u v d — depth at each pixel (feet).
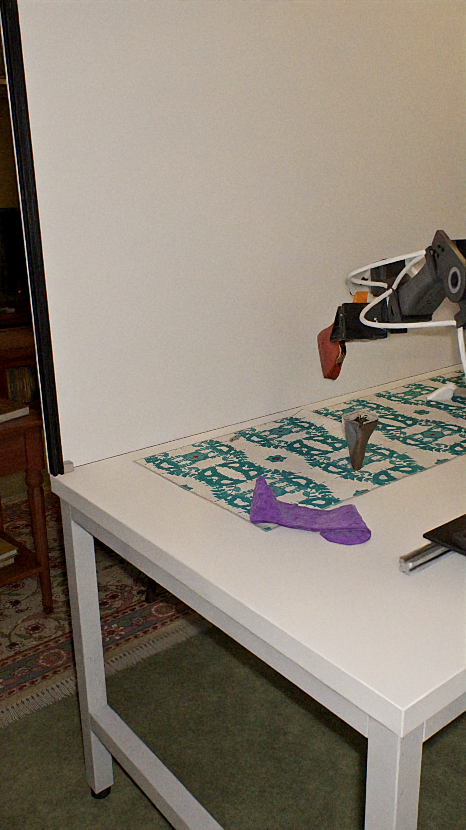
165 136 4.231
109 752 4.828
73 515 4.185
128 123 4.068
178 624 6.752
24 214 3.793
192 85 4.266
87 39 3.817
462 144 5.952
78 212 4.001
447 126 5.783
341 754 5.221
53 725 5.557
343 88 5.007
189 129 4.320
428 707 2.400
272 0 4.482
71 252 4.028
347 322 4.678
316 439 4.737
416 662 2.525
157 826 4.669
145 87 4.083
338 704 2.608
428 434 4.791
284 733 5.427
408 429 4.896
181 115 4.266
